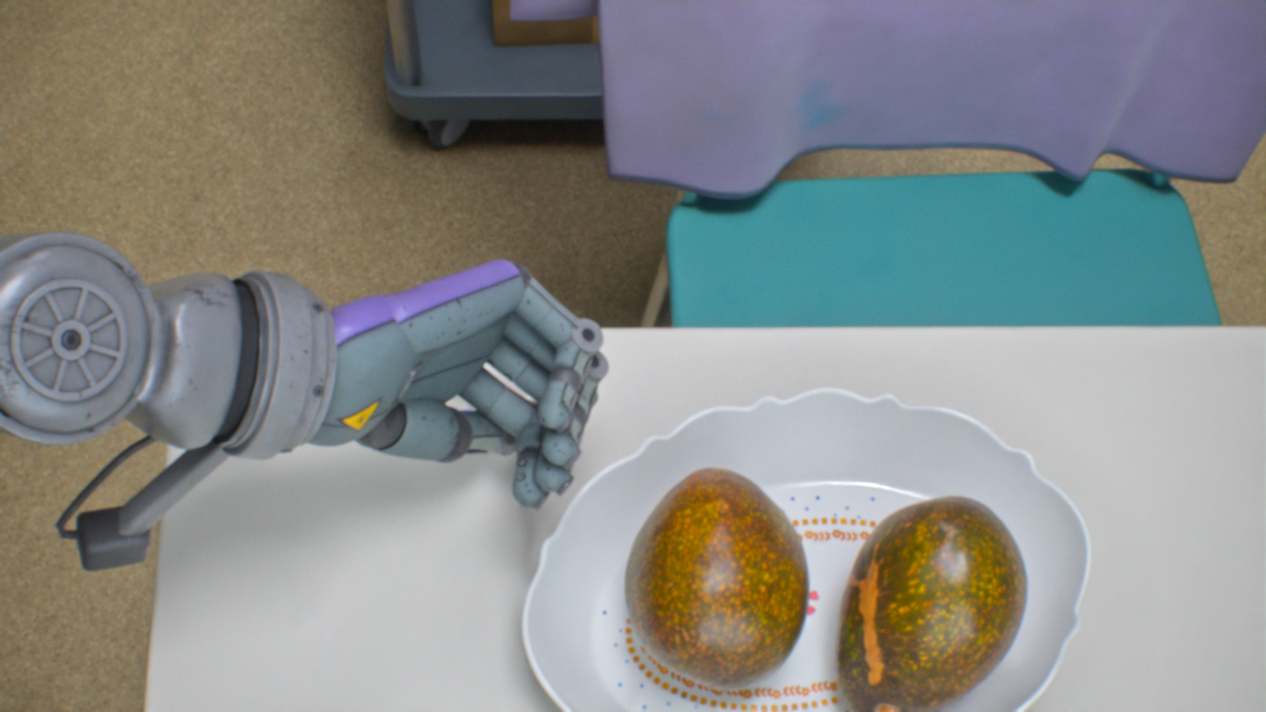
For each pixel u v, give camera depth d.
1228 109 1.045
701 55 0.982
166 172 1.634
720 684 0.621
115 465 0.563
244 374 0.533
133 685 1.400
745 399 0.730
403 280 1.589
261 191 1.628
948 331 0.749
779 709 0.660
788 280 1.088
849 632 0.633
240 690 0.662
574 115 1.564
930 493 0.703
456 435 0.638
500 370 0.646
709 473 0.653
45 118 1.659
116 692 1.396
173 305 0.511
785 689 0.663
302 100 1.679
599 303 1.586
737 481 0.645
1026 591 0.624
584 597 0.673
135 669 1.407
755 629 0.609
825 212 1.112
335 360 0.552
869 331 0.748
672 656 0.614
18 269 0.481
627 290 1.594
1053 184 1.131
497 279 0.600
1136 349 0.749
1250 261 1.640
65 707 1.388
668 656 0.615
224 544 0.690
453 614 0.681
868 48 1.002
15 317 0.476
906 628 0.610
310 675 0.666
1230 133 1.064
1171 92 1.049
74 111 1.664
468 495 0.704
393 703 0.663
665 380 0.732
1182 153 1.087
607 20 0.967
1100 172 1.138
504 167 1.651
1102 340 0.750
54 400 0.487
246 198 1.624
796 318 1.075
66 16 1.719
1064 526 0.671
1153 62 1.028
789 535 0.634
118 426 1.509
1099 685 0.677
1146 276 1.101
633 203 1.638
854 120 1.073
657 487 0.686
